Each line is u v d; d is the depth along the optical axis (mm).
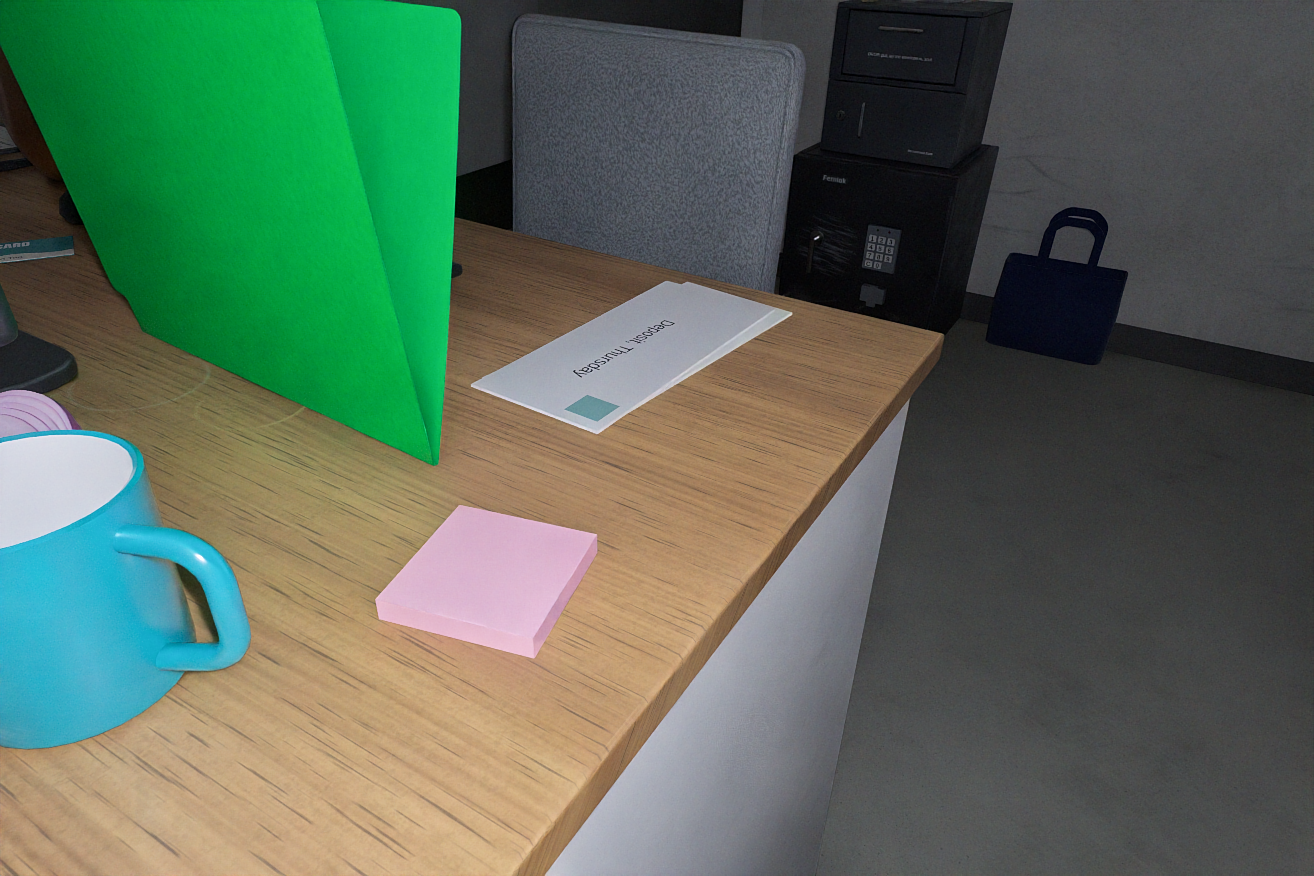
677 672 369
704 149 1023
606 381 581
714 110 997
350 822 302
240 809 305
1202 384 2259
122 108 482
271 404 549
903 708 1302
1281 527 1729
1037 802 1172
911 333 673
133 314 660
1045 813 1159
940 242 2111
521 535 422
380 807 307
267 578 408
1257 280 2175
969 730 1271
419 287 471
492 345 633
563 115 1122
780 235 1032
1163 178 2182
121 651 320
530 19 1117
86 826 299
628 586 410
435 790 313
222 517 448
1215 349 2283
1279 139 2035
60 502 353
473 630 371
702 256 1077
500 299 709
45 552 286
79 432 340
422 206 455
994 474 1863
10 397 432
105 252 596
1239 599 1540
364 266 428
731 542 441
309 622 384
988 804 1167
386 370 467
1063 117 2236
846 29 2089
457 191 2851
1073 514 1745
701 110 1005
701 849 530
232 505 457
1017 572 1584
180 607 348
